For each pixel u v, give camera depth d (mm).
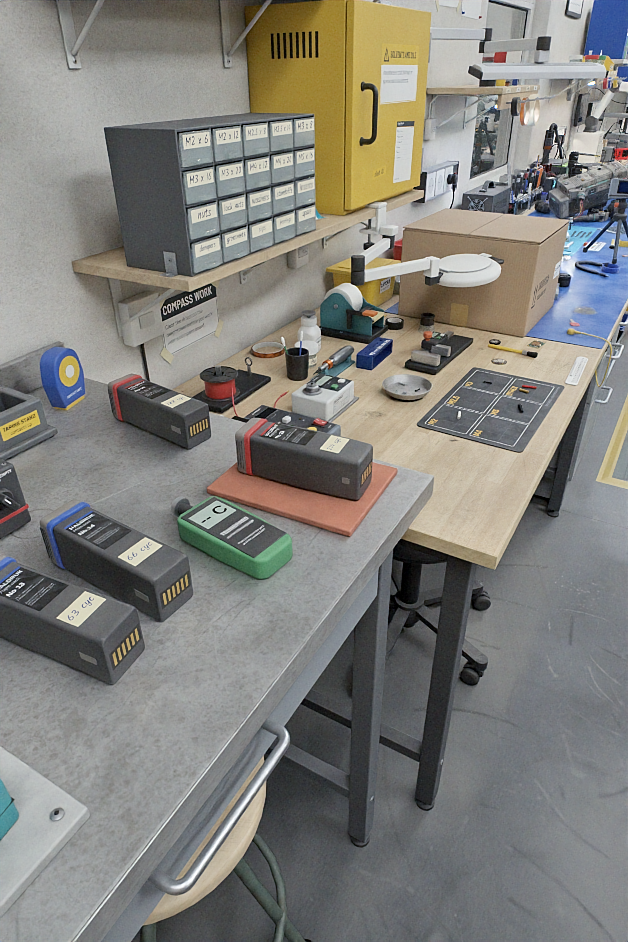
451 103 2308
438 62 2118
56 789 452
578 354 1516
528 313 1578
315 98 1275
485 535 934
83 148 1032
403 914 1180
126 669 554
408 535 958
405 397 1291
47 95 952
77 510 662
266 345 1584
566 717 1536
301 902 1200
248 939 1149
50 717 517
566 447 2070
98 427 942
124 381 933
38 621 538
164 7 1094
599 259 2257
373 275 1344
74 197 1042
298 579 654
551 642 1738
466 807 1352
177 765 480
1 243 953
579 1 3452
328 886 1224
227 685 542
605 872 1236
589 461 2533
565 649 1717
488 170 3175
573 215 2849
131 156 921
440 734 1192
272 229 1121
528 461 1107
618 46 3709
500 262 1506
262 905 1006
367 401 1316
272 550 651
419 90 1484
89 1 969
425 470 1087
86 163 1044
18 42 892
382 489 778
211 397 1296
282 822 1331
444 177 2314
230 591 640
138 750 491
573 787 1385
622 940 1137
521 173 2937
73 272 1081
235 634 591
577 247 2399
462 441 1170
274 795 1381
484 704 1572
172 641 585
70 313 1098
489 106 2030
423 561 1428
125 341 1219
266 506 751
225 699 530
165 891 483
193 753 488
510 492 1027
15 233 969
